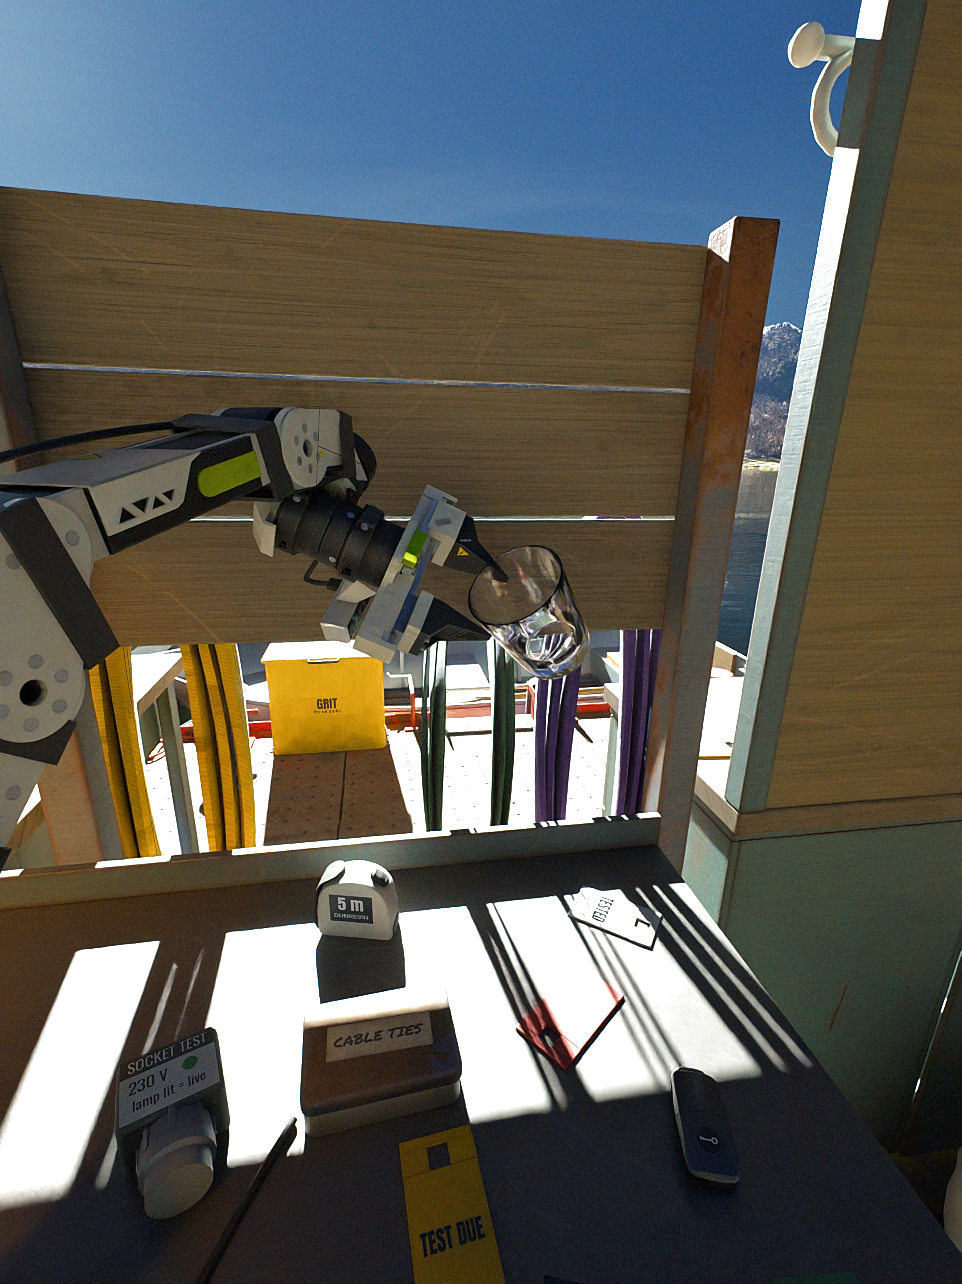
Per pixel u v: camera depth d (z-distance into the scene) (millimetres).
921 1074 1167
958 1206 940
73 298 555
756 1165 393
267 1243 351
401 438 640
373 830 2093
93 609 280
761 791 796
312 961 544
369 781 2411
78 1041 469
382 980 525
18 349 556
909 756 825
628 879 657
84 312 560
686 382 672
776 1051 469
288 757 2595
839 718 785
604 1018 490
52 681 267
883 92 560
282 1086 437
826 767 807
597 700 3575
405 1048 428
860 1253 352
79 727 637
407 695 4646
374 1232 357
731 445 651
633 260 624
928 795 855
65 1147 399
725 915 881
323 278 583
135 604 648
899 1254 352
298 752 2617
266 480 395
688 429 679
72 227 539
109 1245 351
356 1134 407
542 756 864
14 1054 459
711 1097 420
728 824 828
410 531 487
